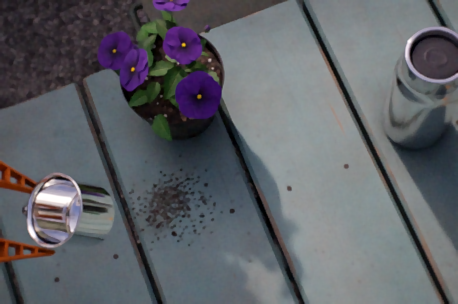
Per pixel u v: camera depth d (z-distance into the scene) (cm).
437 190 105.3
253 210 106.0
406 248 103.2
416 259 102.6
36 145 110.8
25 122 112.0
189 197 107.1
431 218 104.2
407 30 112.7
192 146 109.3
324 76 111.3
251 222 105.5
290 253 103.9
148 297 103.3
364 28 113.2
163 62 98.9
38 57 198.0
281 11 114.9
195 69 100.5
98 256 105.4
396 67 95.7
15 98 194.9
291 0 115.4
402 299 101.2
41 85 195.5
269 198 106.4
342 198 105.7
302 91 110.8
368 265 102.8
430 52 92.0
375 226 104.3
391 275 102.2
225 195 106.9
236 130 109.6
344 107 109.7
